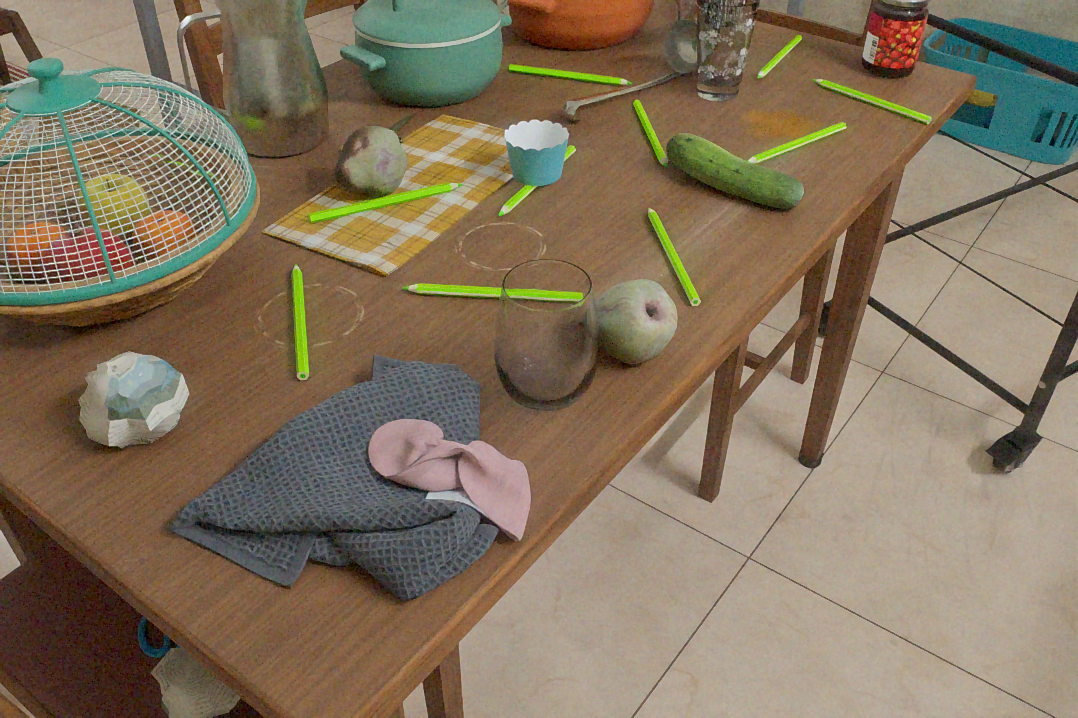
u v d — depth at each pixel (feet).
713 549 5.369
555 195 3.505
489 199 3.483
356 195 3.491
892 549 5.362
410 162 3.684
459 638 2.124
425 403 2.491
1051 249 7.774
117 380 2.391
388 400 2.471
